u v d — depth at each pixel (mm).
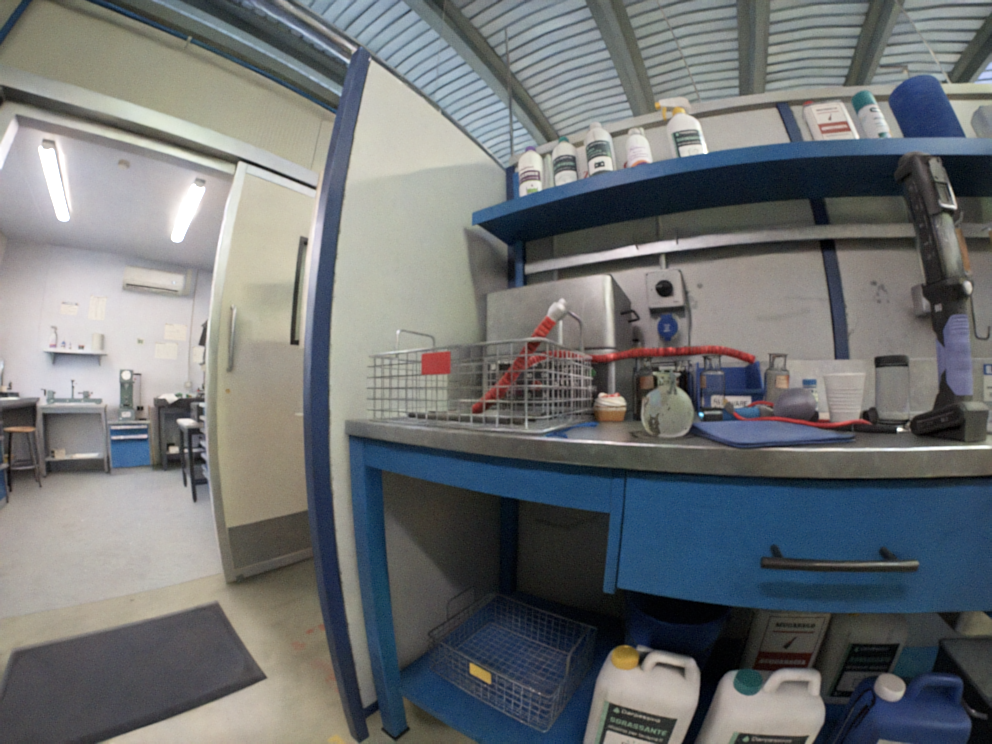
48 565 826
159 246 2811
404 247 805
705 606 697
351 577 655
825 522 232
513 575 1136
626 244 978
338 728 629
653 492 341
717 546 296
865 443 226
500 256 1194
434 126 881
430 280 887
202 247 3085
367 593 640
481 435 461
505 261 1224
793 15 2347
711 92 4654
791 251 693
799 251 679
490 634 888
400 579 774
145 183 1742
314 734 591
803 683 313
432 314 895
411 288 829
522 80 5196
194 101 1035
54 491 1642
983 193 274
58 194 1306
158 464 3192
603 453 365
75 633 576
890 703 189
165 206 2132
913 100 289
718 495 301
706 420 502
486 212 960
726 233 758
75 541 1124
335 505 640
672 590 319
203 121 1105
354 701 606
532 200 870
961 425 155
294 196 1559
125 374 2662
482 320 1093
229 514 1301
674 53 3974
